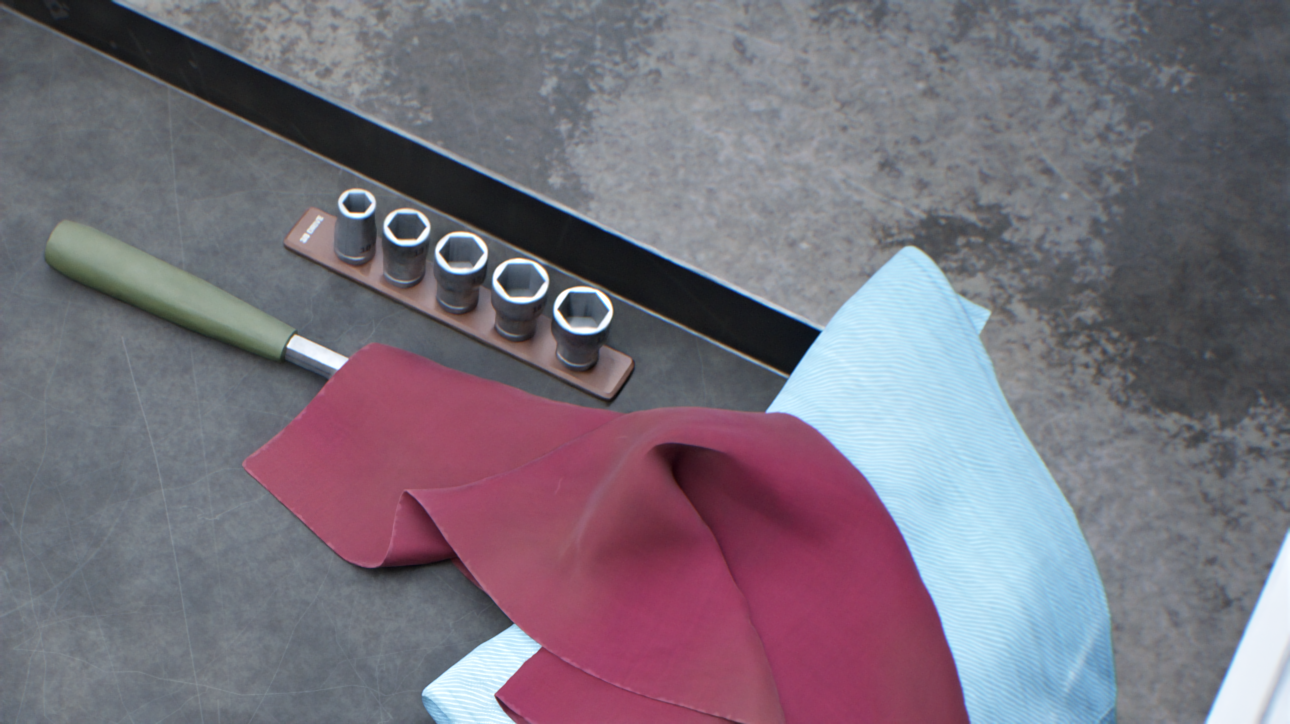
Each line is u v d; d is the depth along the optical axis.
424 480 1.438
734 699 1.347
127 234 1.512
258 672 1.398
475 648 1.407
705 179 2.572
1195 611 2.387
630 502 1.367
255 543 1.430
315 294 1.498
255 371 1.476
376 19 2.644
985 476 1.426
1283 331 2.515
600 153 2.582
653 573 1.380
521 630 1.389
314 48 2.627
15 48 1.566
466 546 1.406
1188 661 2.365
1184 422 2.470
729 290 1.466
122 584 1.418
